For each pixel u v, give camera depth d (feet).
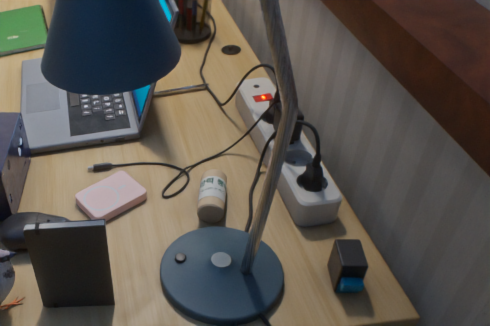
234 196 2.516
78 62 1.518
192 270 2.161
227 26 3.696
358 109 2.391
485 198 1.679
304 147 2.485
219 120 2.949
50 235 1.899
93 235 1.887
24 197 2.716
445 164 1.848
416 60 1.888
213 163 2.702
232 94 2.846
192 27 3.517
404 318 1.953
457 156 1.782
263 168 2.625
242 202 2.481
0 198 2.467
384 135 2.208
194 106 3.076
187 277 2.147
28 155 2.859
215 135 2.860
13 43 3.874
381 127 2.222
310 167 2.258
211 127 2.915
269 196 1.803
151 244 2.374
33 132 3.020
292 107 1.551
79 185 2.724
